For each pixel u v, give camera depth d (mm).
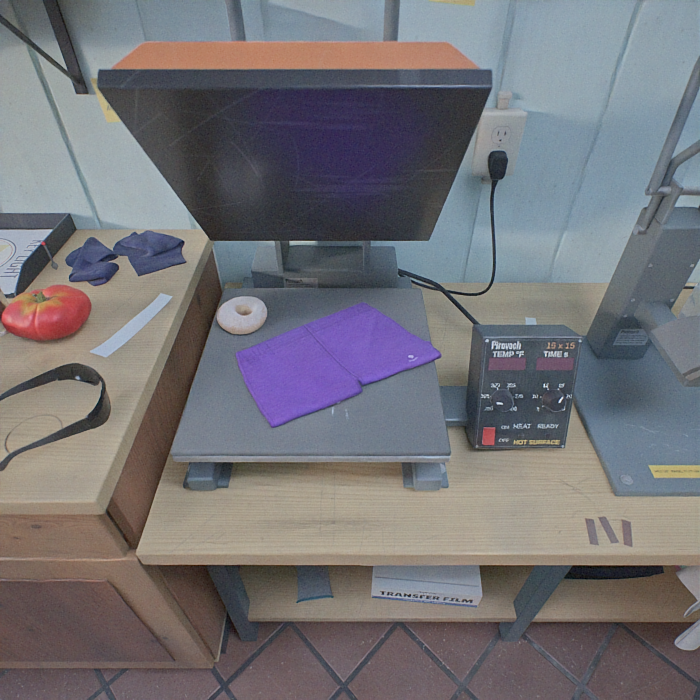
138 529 697
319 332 818
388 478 755
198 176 617
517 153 908
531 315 1055
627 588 1166
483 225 1049
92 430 649
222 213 724
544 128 912
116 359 750
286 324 841
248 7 784
